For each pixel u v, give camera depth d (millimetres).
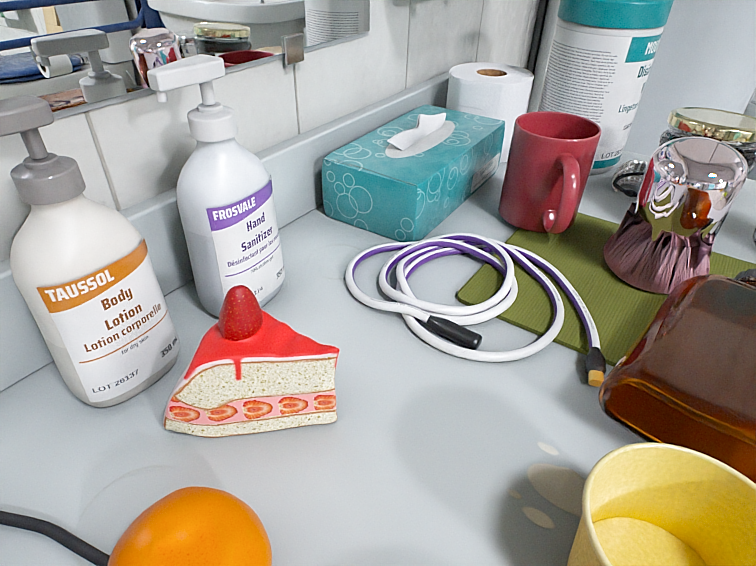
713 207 371
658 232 403
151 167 387
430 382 353
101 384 311
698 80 774
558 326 385
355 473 296
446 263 471
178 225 408
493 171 619
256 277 387
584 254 479
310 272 456
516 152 484
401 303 400
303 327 397
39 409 329
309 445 311
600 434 321
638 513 266
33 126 238
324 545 262
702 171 361
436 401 340
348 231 515
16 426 318
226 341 286
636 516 267
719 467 232
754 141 431
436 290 438
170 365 351
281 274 417
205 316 406
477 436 318
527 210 500
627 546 256
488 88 602
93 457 302
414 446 311
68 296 271
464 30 708
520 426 325
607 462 233
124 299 297
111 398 321
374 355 374
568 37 557
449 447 311
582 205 568
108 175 362
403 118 597
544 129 521
